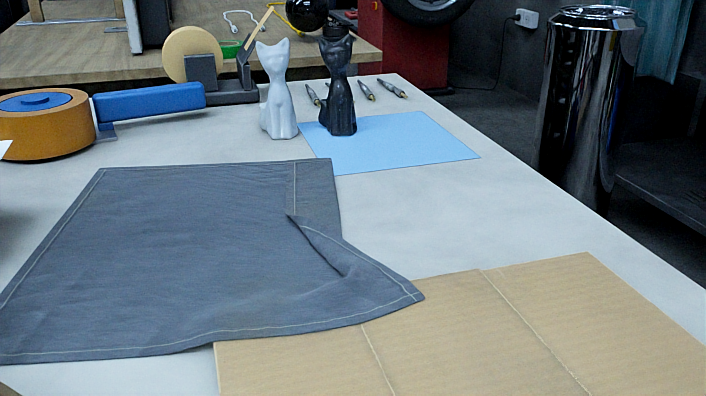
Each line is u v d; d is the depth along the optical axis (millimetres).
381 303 390
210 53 789
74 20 1297
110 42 1101
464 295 400
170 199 547
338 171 605
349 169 610
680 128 2454
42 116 609
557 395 318
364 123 740
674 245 1979
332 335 363
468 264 448
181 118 763
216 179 588
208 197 551
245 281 427
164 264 447
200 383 337
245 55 799
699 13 1596
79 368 348
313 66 1001
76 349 361
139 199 548
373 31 3474
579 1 2963
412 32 3395
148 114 726
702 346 353
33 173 606
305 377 331
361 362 341
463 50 4244
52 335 373
